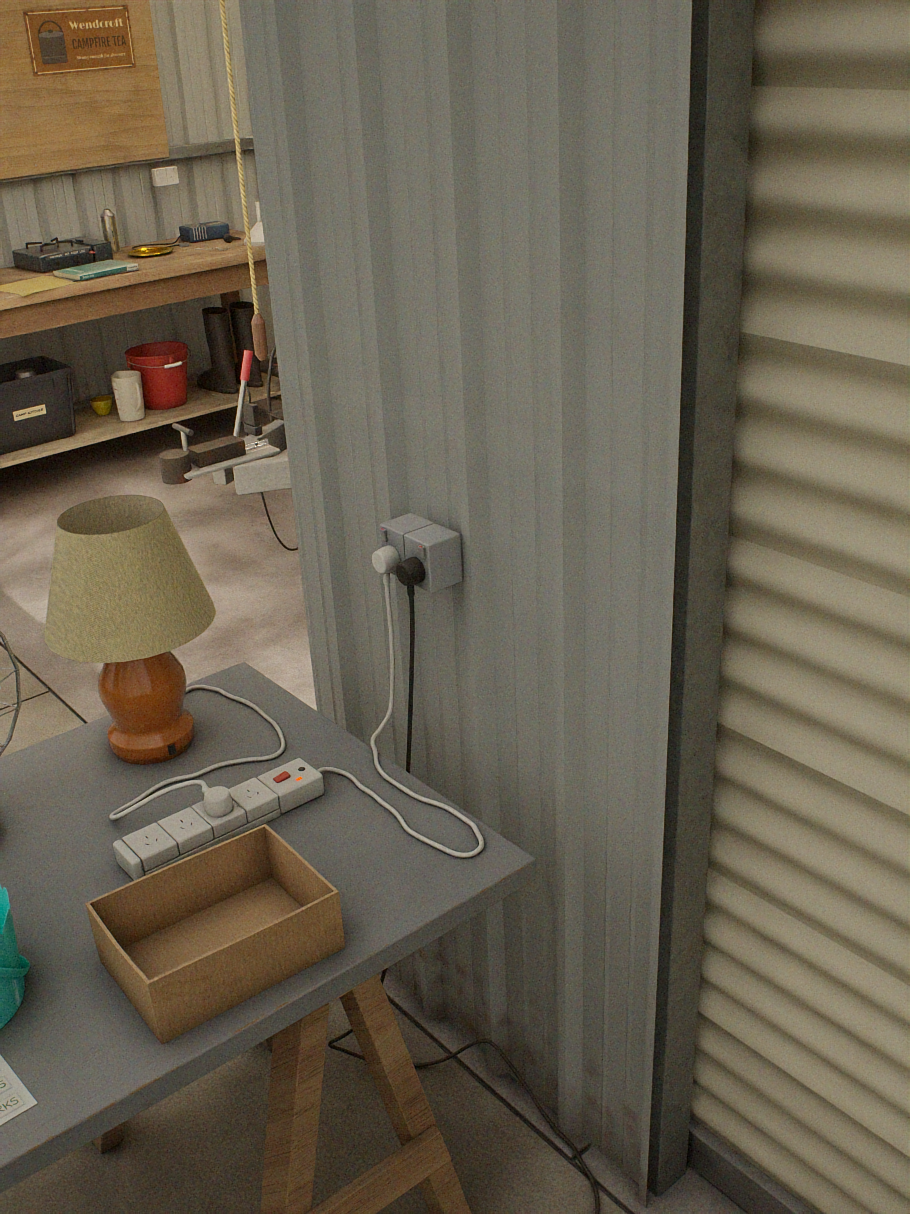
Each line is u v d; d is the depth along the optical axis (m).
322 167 1.749
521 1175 2.005
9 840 1.651
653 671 1.545
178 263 5.031
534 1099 2.096
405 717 2.025
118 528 1.796
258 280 5.302
